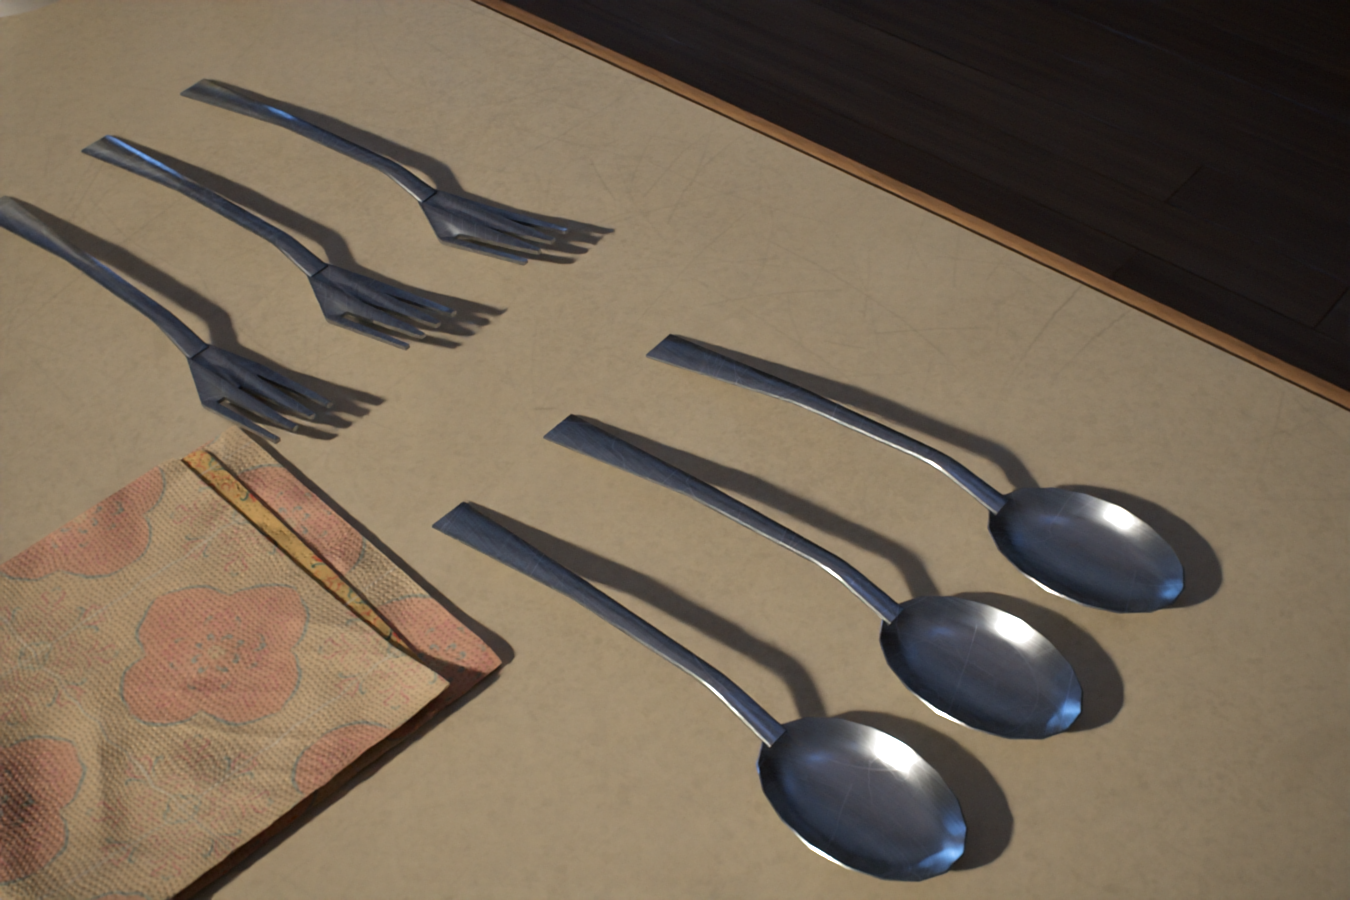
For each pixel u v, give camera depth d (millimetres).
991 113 1945
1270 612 482
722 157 638
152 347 578
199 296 596
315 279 590
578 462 533
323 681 474
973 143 1906
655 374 559
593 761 457
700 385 555
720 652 481
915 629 479
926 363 558
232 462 536
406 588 498
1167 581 484
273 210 627
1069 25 2064
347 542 512
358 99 674
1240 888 423
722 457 533
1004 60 2017
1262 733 454
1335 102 1938
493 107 667
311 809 450
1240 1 2089
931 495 518
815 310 578
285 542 511
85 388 566
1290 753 450
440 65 688
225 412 548
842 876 431
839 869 432
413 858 439
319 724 462
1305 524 504
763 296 584
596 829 443
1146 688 466
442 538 514
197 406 558
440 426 547
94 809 447
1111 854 432
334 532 514
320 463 538
